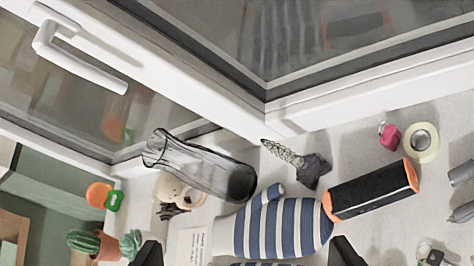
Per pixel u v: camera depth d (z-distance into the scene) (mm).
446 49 353
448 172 375
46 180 861
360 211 445
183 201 674
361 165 497
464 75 347
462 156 386
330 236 488
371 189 421
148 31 397
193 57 447
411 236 400
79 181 943
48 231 1284
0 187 1096
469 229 344
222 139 665
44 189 932
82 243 788
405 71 388
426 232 387
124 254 713
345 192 446
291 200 542
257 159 653
